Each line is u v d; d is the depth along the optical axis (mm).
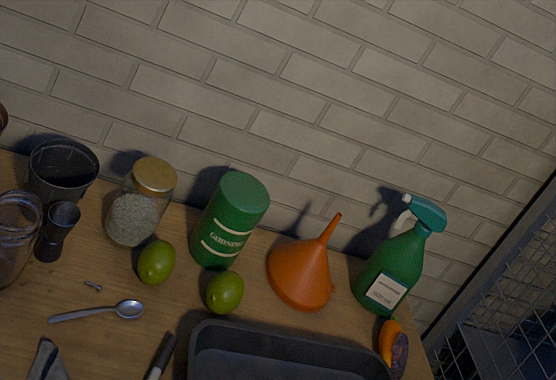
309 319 893
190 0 855
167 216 943
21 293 699
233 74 916
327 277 937
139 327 736
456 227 1122
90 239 823
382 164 1033
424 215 934
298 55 917
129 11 849
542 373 1175
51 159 850
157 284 789
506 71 984
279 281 910
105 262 800
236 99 936
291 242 980
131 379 670
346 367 826
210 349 750
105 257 808
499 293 1220
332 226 918
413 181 1059
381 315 974
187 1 855
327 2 886
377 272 962
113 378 661
